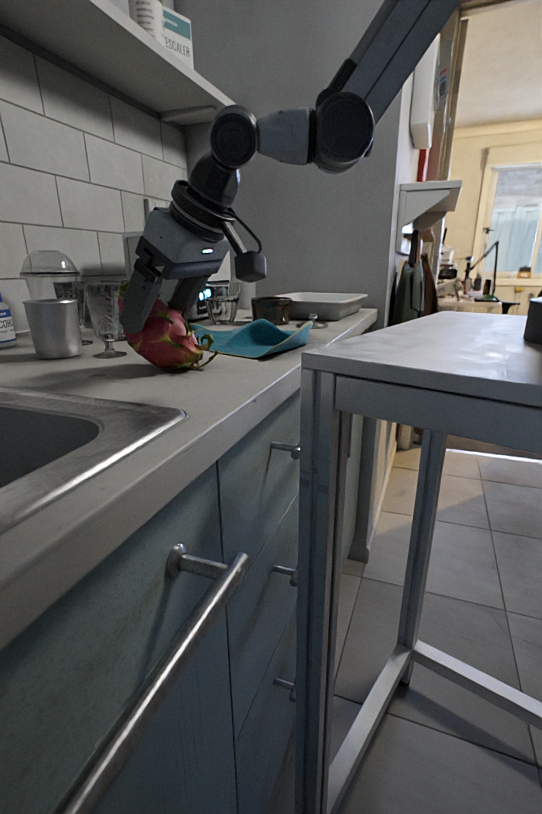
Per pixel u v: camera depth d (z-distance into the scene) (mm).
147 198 1136
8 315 668
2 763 212
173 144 1214
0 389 434
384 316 1231
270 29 1101
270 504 567
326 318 960
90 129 933
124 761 208
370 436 1364
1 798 215
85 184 937
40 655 226
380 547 1610
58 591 207
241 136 376
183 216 417
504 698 907
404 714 1009
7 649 207
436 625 1258
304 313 974
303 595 524
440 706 1027
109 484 252
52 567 202
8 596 181
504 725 986
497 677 1099
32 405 388
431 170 1972
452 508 1864
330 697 595
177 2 1158
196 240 423
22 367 544
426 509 894
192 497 365
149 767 347
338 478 471
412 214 1251
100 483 253
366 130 374
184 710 395
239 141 378
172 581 348
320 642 529
